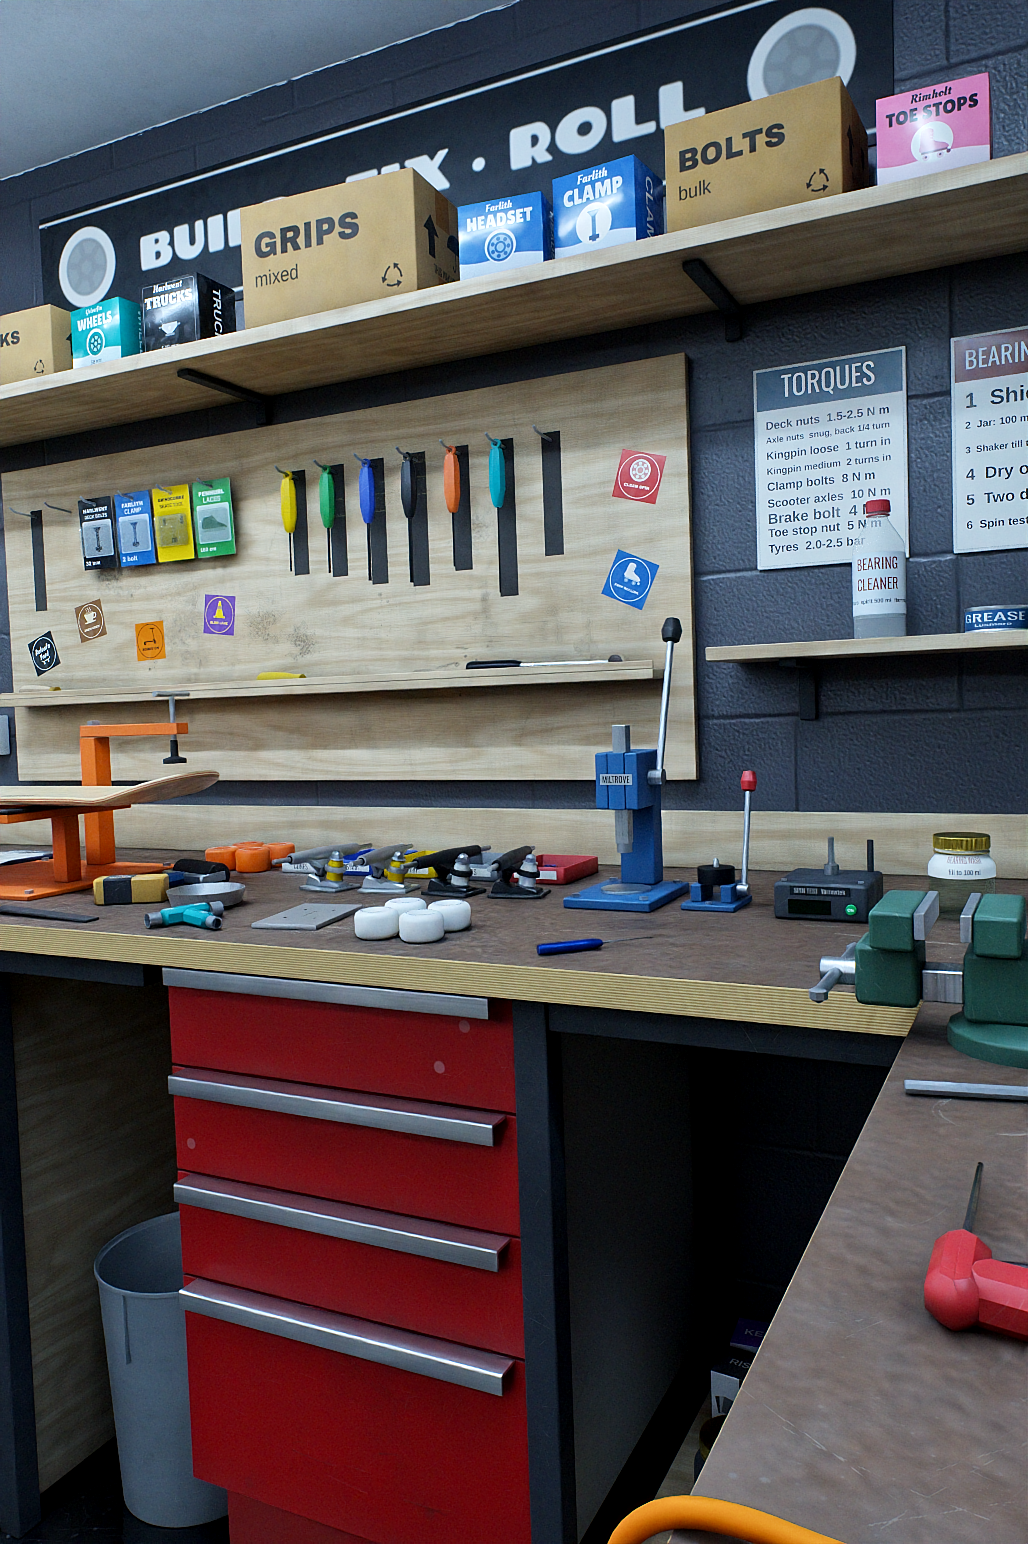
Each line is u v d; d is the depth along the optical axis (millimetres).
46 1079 1685
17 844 2458
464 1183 1284
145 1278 1794
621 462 1781
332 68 2004
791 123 1442
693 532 1763
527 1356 1214
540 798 1909
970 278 1565
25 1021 1652
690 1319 1757
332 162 2011
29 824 2434
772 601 1715
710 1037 1106
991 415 1557
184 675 2209
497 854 1842
